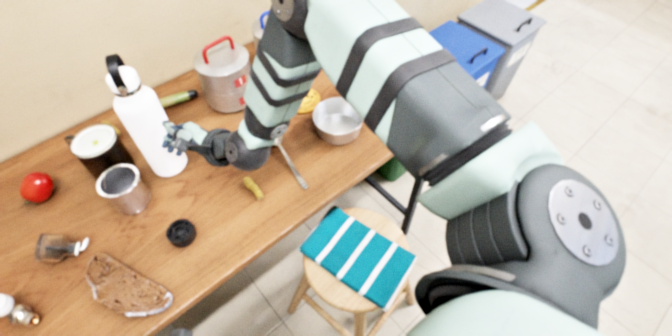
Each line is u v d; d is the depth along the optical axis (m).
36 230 0.736
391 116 0.312
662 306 1.371
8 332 0.619
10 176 0.815
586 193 0.268
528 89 2.085
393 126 0.315
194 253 0.707
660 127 1.914
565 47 2.317
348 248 1.025
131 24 0.856
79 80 0.853
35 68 0.777
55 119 0.869
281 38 0.401
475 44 1.587
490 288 0.228
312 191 0.790
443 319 0.211
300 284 1.153
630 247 1.515
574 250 0.242
